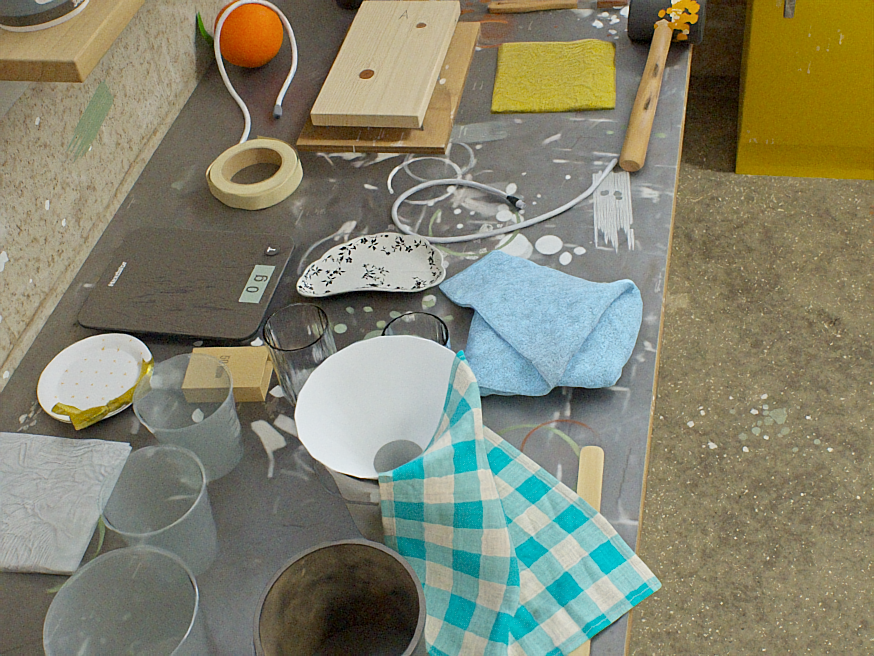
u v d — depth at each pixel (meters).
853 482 2.002
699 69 2.953
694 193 2.623
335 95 1.414
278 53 1.607
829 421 2.105
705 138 2.768
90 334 1.227
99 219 1.349
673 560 1.931
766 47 2.368
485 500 0.886
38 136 1.214
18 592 0.995
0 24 0.830
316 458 0.878
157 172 1.431
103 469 1.079
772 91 2.443
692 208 2.586
